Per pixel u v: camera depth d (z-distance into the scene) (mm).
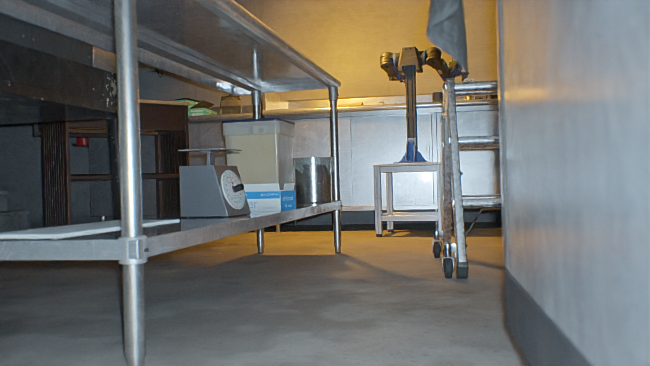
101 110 2342
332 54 5398
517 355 1316
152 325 1699
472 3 5209
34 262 3257
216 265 2907
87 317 1832
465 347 1388
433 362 1282
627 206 405
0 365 1363
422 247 3405
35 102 2078
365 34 5352
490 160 4451
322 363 1297
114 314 1862
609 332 455
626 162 405
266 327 1633
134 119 1263
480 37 5200
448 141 2526
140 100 3934
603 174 457
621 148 414
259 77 3081
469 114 4472
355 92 5367
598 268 478
